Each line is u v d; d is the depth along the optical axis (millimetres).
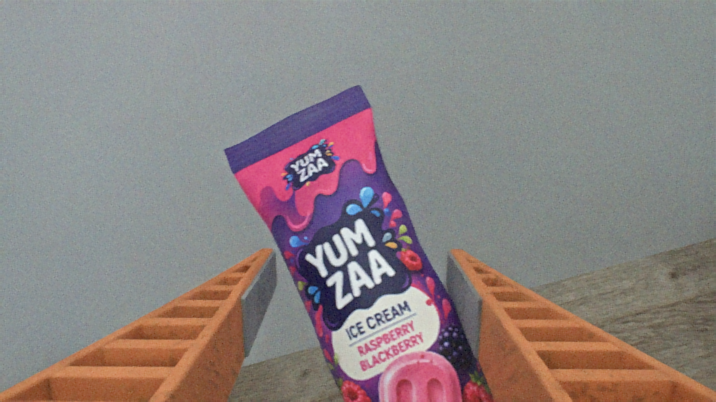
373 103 228
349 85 218
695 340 352
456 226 312
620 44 243
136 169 219
